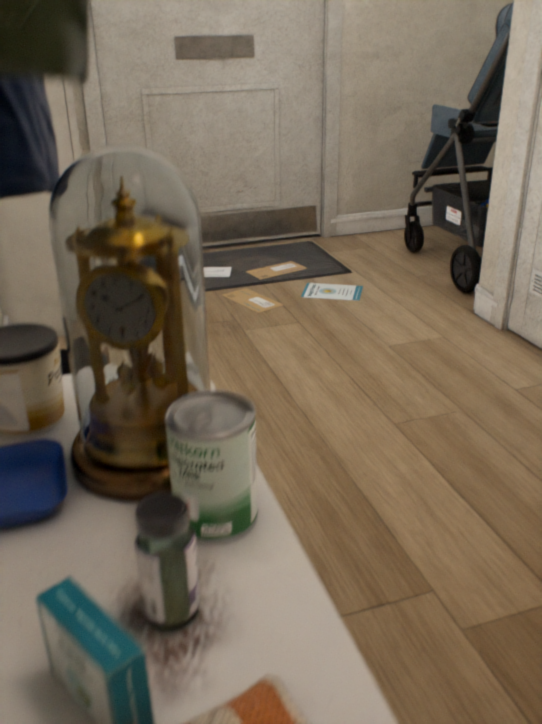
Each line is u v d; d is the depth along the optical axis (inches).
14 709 18.26
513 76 78.81
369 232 126.86
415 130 122.18
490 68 88.76
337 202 123.22
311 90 114.00
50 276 84.11
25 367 28.59
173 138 110.29
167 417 23.23
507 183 82.70
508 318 86.71
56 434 30.27
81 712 18.16
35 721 17.94
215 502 23.05
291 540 23.98
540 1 72.13
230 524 23.61
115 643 16.60
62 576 22.58
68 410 32.11
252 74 110.02
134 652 16.36
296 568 22.76
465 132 96.71
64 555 23.46
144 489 25.68
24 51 8.69
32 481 26.97
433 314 92.38
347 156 120.22
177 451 22.62
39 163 25.97
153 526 18.76
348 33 111.58
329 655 19.66
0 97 24.43
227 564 22.97
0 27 8.41
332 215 123.27
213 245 120.74
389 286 102.04
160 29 103.20
